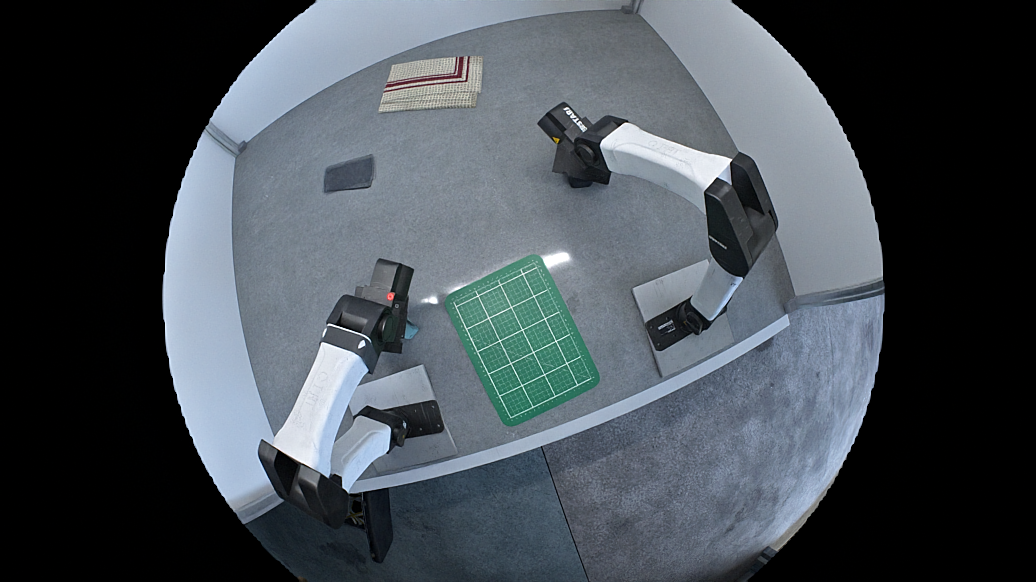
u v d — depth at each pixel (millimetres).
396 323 486
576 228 769
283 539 1440
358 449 461
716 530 1497
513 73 808
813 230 615
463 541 1496
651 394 740
